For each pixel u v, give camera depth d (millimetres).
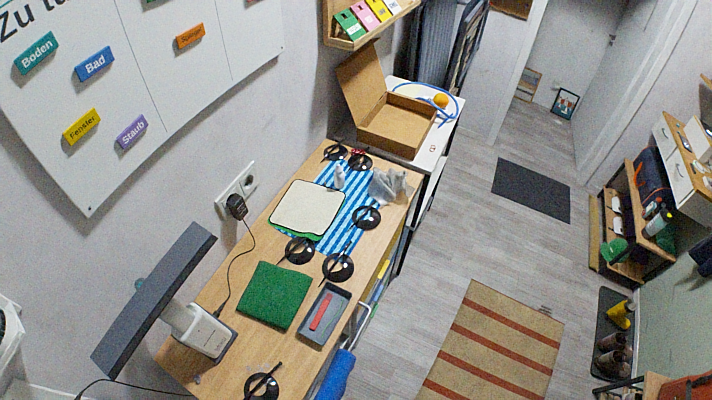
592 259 1780
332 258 826
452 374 1414
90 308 421
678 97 1349
